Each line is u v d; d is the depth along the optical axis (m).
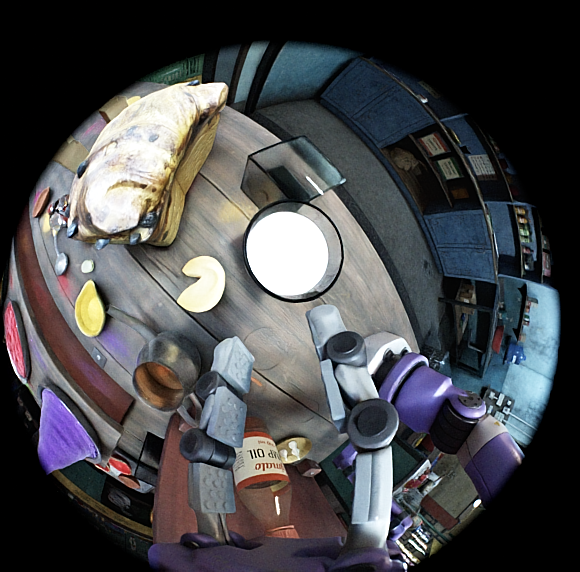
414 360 0.210
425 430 0.163
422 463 0.598
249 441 0.205
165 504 0.079
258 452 0.186
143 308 0.188
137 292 0.181
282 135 0.761
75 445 0.065
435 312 1.568
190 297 0.183
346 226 0.244
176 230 0.172
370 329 0.297
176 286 0.197
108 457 0.120
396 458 0.774
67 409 0.079
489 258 0.690
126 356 0.190
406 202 1.154
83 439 0.084
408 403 0.186
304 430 0.306
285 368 0.263
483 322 1.366
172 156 0.072
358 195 1.009
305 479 0.295
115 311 0.119
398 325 0.321
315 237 0.149
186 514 0.084
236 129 0.159
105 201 0.052
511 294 0.701
